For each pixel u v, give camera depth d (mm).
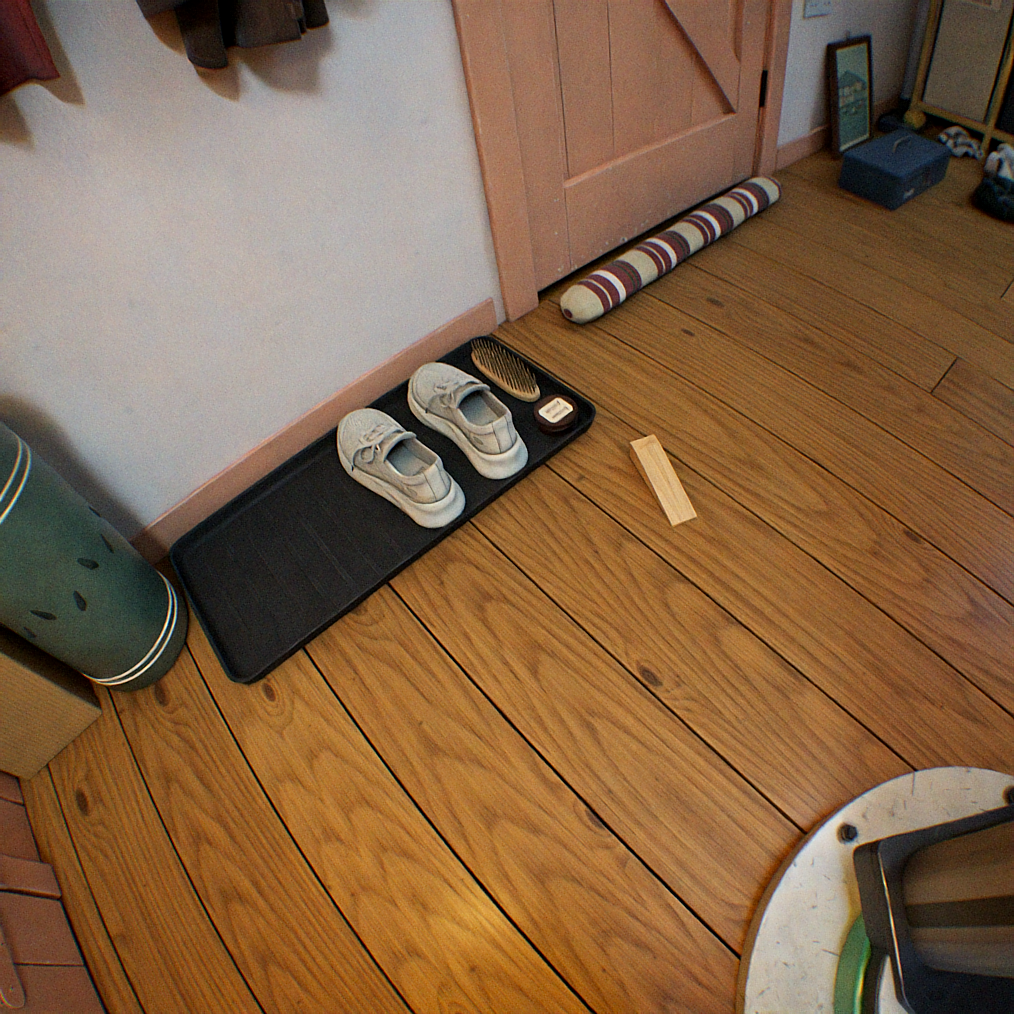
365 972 558
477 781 679
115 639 696
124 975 556
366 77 700
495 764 689
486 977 547
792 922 502
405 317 1008
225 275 750
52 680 688
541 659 760
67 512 611
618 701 715
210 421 868
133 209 613
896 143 1280
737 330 1081
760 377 1003
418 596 836
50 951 519
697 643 745
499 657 769
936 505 809
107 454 773
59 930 560
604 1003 518
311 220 787
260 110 642
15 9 362
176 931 591
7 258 539
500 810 656
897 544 783
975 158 1504
